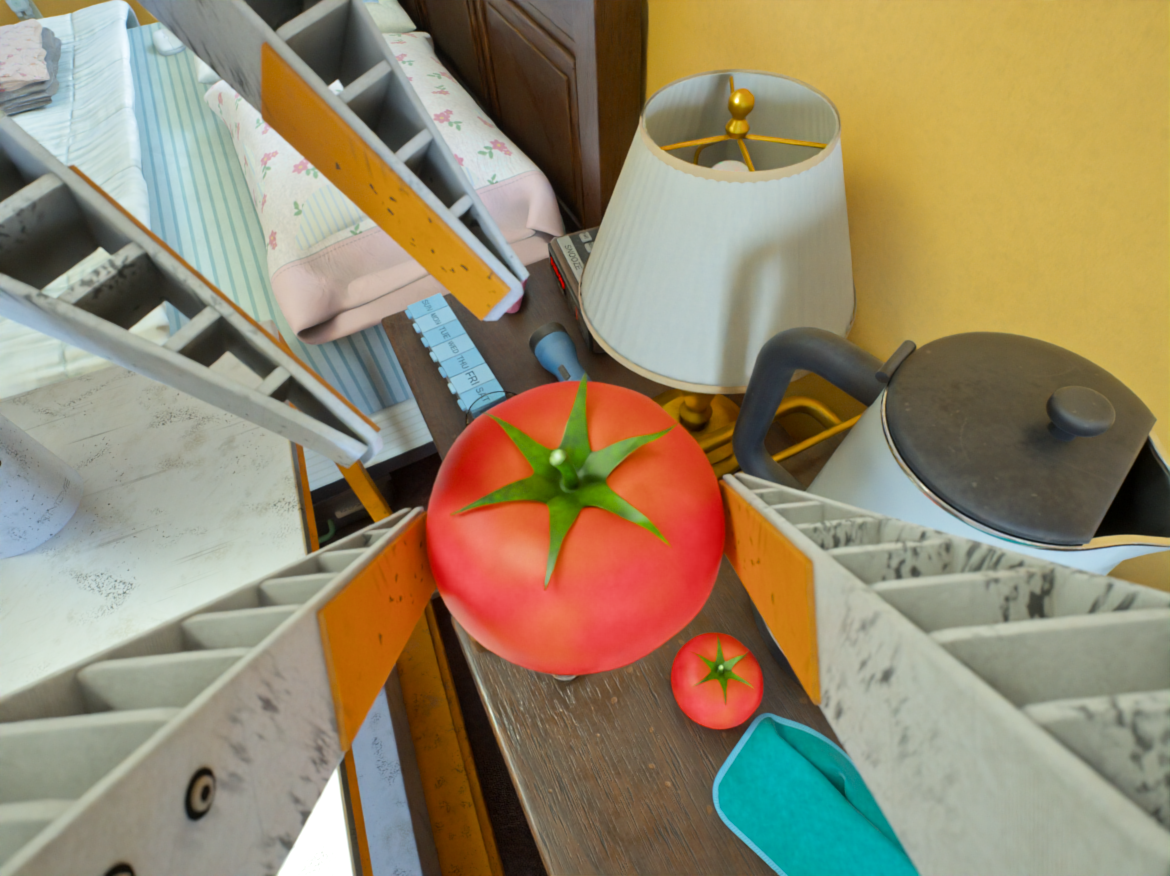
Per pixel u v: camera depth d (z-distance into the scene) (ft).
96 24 4.940
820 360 1.112
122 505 1.773
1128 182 1.248
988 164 1.491
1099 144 1.267
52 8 7.227
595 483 0.372
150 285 0.306
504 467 0.371
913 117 1.621
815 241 1.444
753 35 2.023
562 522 0.349
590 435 0.383
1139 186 1.234
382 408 3.701
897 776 0.195
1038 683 0.178
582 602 0.337
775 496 0.369
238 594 0.287
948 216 1.643
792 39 1.883
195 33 0.346
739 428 1.417
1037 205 1.426
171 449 1.879
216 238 3.522
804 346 1.129
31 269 0.293
